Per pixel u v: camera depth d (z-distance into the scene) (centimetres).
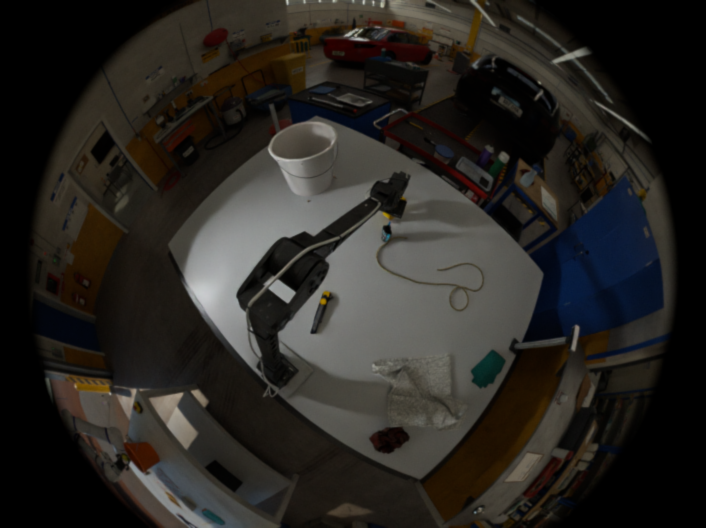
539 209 109.3
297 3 195.9
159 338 150.8
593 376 53.5
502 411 114.7
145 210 203.4
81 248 84.4
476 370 68.8
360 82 300.0
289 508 97.8
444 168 107.6
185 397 115.8
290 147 83.8
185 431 102.9
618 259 34.0
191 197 204.6
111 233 153.4
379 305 78.8
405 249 85.8
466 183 104.4
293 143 83.0
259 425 134.9
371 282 81.4
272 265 30.8
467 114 283.1
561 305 84.5
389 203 59.0
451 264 84.3
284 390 67.1
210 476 54.0
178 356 147.7
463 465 96.1
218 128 227.5
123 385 117.3
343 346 74.1
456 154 113.6
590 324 62.5
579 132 312.3
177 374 141.4
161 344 149.0
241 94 224.7
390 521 91.4
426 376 70.3
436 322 77.0
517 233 171.4
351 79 306.1
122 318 150.6
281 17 107.6
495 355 68.4
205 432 107.0
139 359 138.1
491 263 85.0
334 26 424.9
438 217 91.1
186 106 157.1
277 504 98.7
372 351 73.7
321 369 71.3
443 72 386.5
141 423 52.5
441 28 380.6
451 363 72.0
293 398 67.3
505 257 86.3
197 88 145.8
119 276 168.7
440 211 92.2
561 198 232.0
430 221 90.3
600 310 50.8
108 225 140.2
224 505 40.7
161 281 170.4
